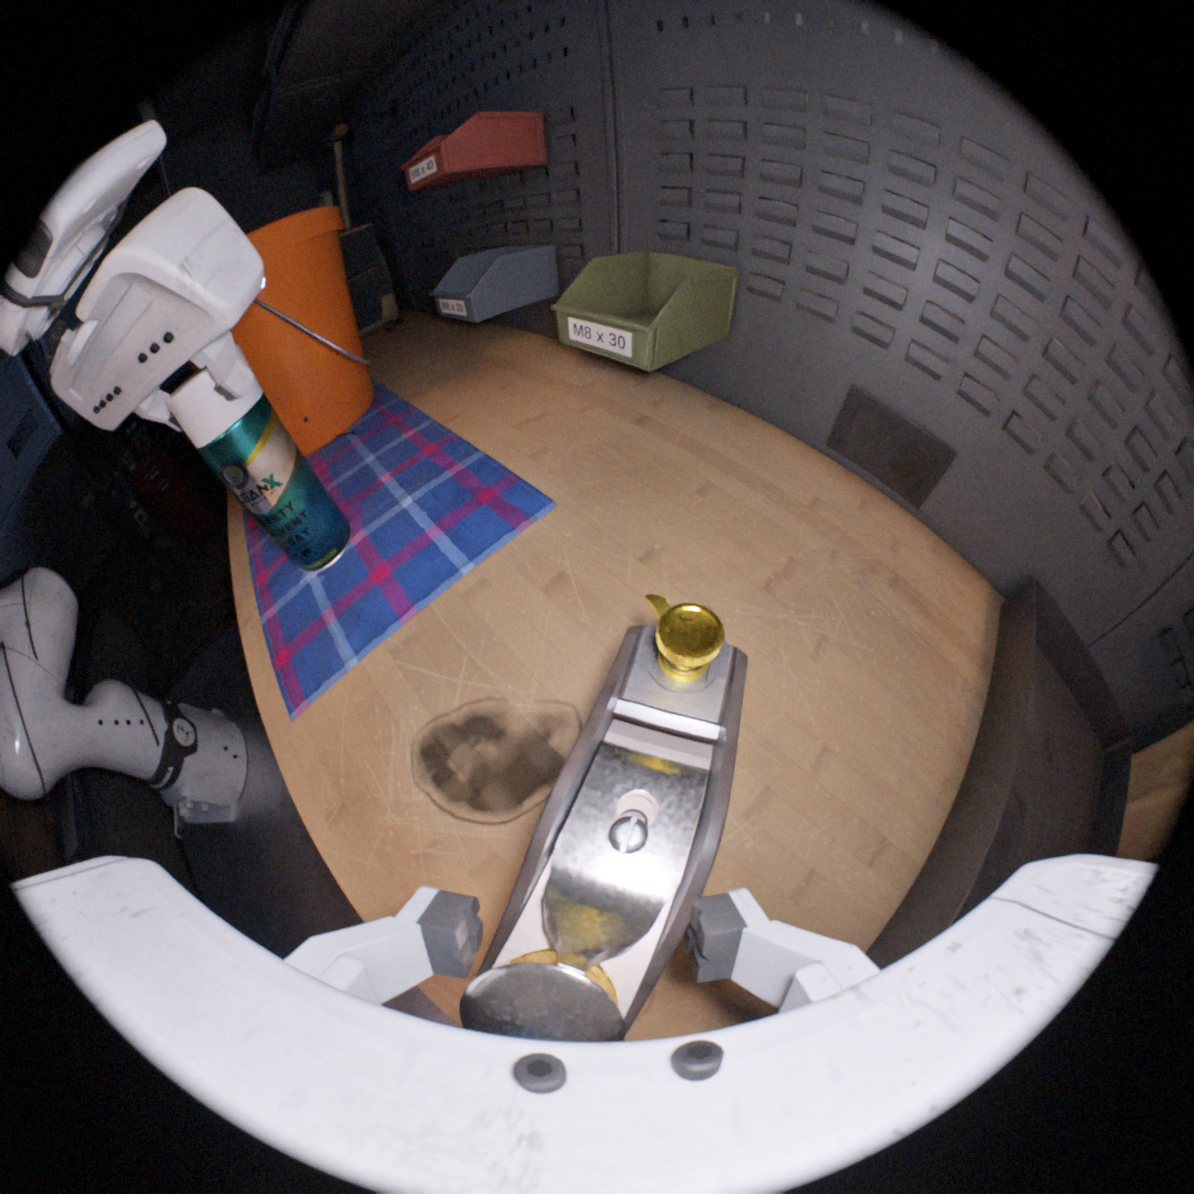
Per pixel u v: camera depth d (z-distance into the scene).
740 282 0.248
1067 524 0.111
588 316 0.242
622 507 0.276
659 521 0.267
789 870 0.132
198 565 1.607
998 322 0.095
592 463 0.307
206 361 0.096
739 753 0.174
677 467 0.300
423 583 0.247
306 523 0.222
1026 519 0.150
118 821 0.202
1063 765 0.091
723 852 0.145
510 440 0.335
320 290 0.242
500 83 0.154
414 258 0.547
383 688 0.205
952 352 0.145
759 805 0.156
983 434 0.158
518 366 0.433
